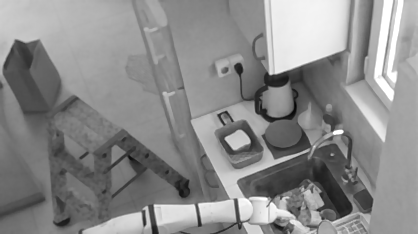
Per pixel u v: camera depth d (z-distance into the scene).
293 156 2.695
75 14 4.631
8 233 3.577
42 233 3.571
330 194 2.749
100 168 2.966
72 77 4.265
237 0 2.252
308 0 2.031
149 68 4.289
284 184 2.749
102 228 1.984
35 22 4.592
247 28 2.275
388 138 1.474
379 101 2.389
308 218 2.526
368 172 2.592
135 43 4.439
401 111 1.351
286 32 2.103
